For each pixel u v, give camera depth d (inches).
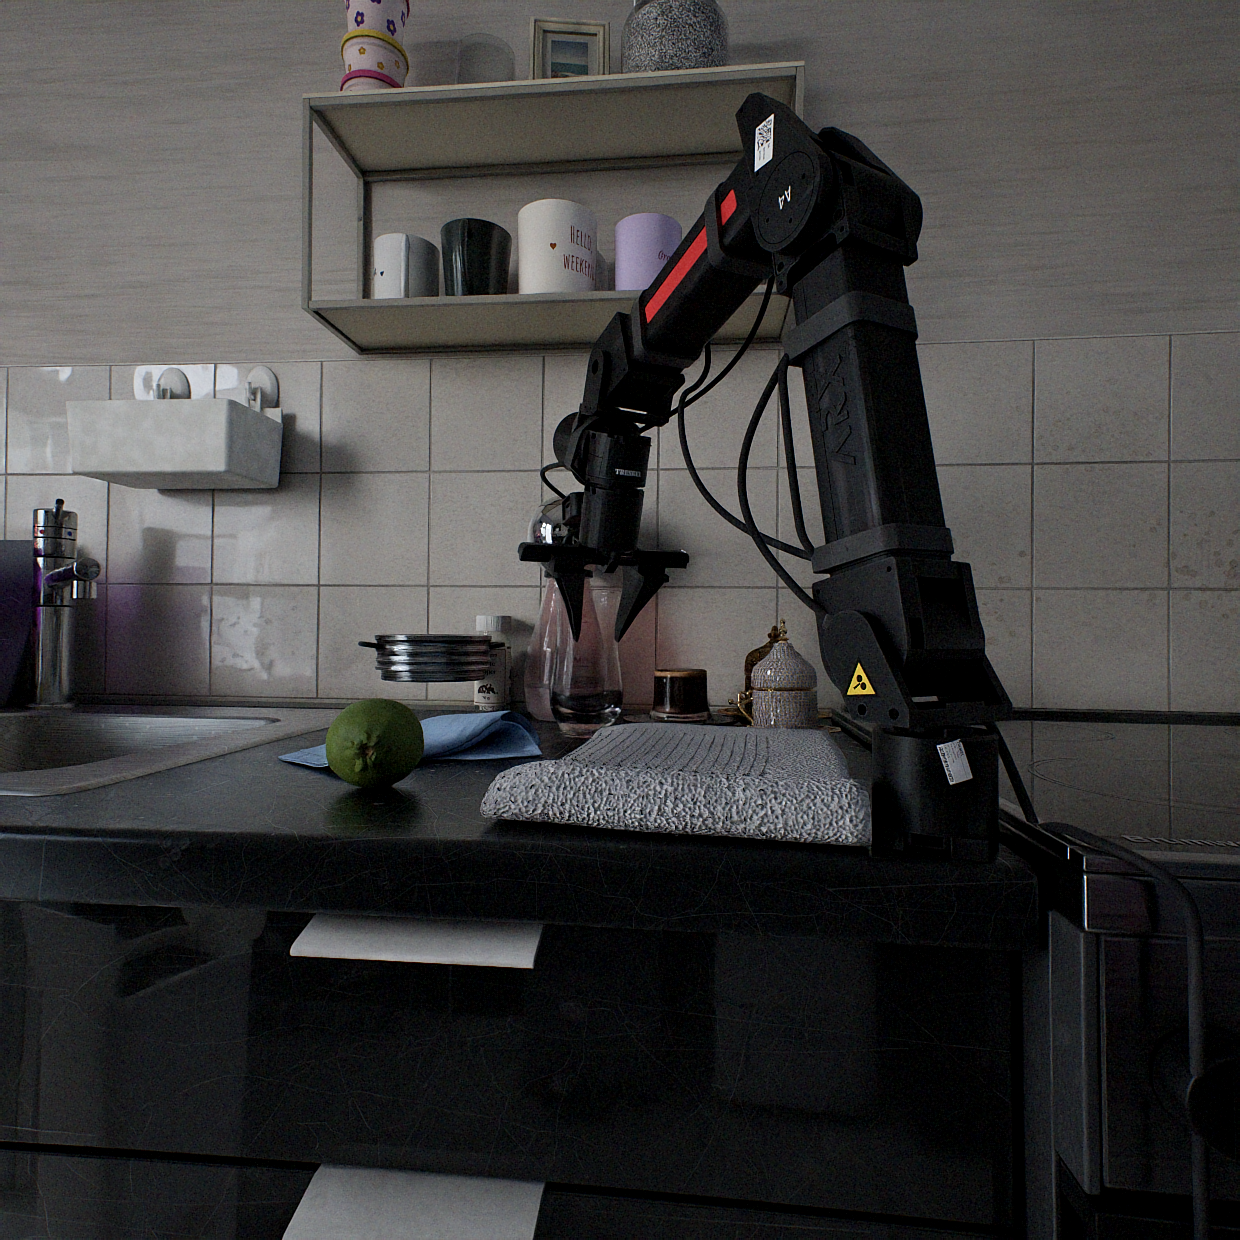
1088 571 36.40
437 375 40.01
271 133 41.53
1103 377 36.49
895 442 16.03
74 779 20.56
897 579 14.88
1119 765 21.60
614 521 27.10
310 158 35.11
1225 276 36.29
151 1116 16.66
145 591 41.53
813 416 17.30
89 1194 16.77
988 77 37.60
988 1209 14.81
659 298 23.31
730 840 15.42
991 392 37.02
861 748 27.85
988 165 37.52
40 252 42.85
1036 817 14.78
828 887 14.23
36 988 16.99
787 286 18.06
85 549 41.93
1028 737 27.15
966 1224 15.05
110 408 36.28
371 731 18.95
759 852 14.65
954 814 14.37
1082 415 36.56
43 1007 16.97
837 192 16.68
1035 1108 14.41
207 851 15.55
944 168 37.74
